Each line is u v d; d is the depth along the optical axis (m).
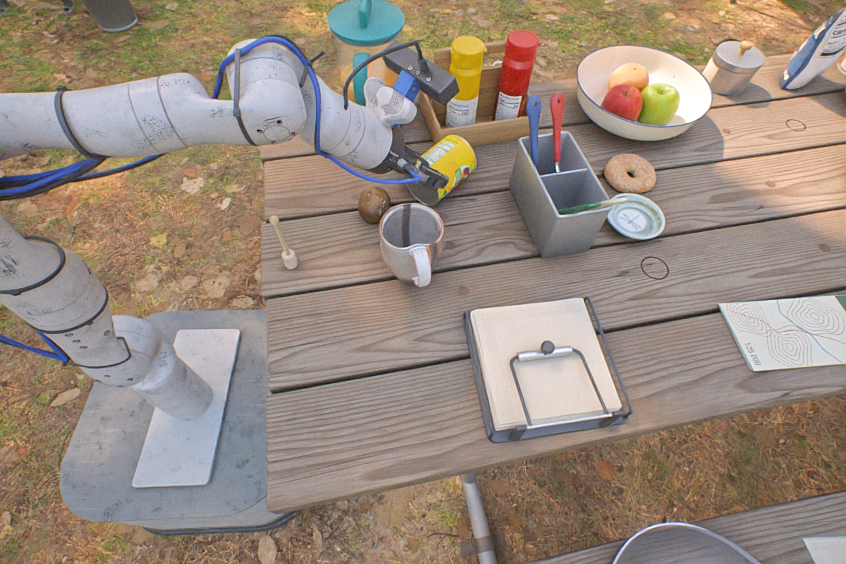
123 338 0.744
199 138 0.467
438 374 0.623
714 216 0.793
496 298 0.691
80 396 1.334
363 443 0.571
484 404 0.599
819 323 0.678
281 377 0.614
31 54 2.203
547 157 0.779
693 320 0.681
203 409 1.003
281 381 0.611
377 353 0.637
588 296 0.698
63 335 0.623
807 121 0.938
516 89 0.800
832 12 2.625
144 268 1.580
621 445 1.305
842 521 0.825
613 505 1.222
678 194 0.819
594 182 0.690
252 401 1.041
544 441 0.579
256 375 1.074
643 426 0.593
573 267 0.726
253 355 1.101
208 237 1.660
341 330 0.655
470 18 2.517
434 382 0.617
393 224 0.670
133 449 0.977
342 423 0.584
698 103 0.891
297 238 0.740
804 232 0.779
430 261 0.633
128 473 0.952
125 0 2.290
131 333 0.765
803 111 0.956
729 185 0.835
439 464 0.561
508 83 0.794
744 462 1.292
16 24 2.331
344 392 0.606
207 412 1.014
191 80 0.454
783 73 1.004
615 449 1.299
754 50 0.957
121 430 0.998
